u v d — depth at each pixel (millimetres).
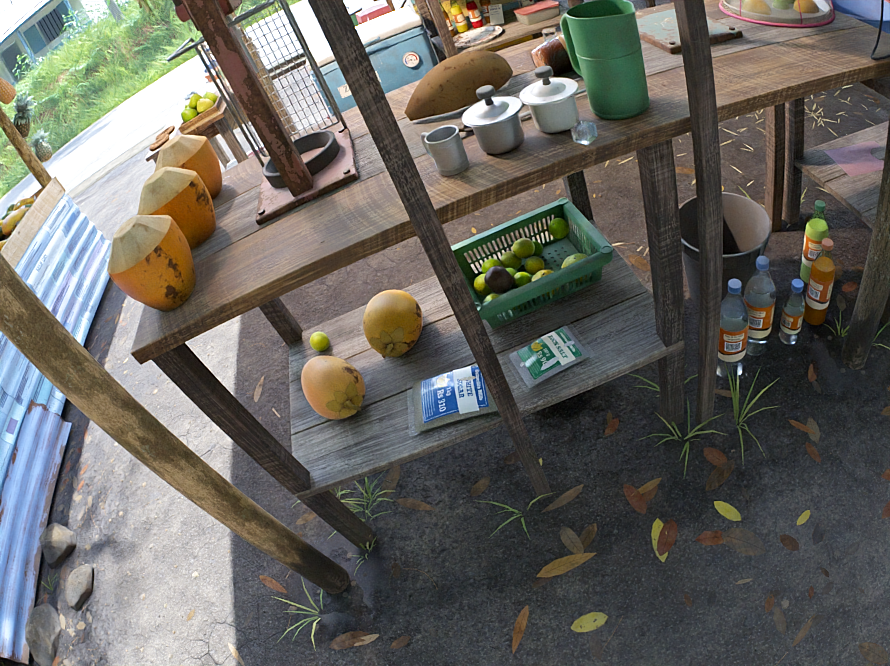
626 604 1090
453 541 1337
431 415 1158
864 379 1197
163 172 874
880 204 893
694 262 1410
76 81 10843
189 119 2090
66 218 2824
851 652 800
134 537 1658
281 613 1325
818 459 1127
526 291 1220
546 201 2149
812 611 905
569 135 799
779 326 1418
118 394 765
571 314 1267
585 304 1273
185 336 812
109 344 2620
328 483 1166
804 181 1763
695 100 700
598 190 2096
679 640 990
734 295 1432
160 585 1489
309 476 1192
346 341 1456
